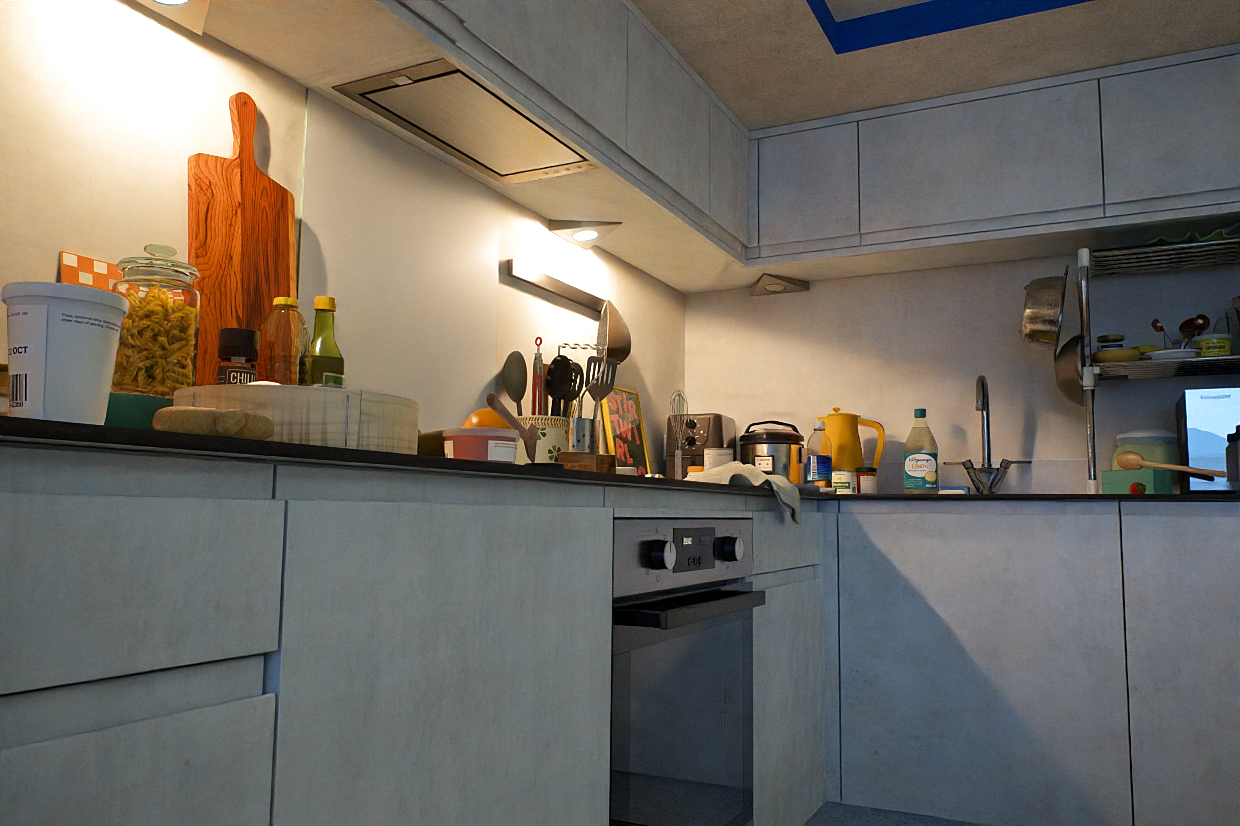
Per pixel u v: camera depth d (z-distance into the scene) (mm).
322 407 872
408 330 1938
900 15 2306
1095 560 2054
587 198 2299
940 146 2582
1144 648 1997
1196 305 2587
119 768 647
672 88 2321
